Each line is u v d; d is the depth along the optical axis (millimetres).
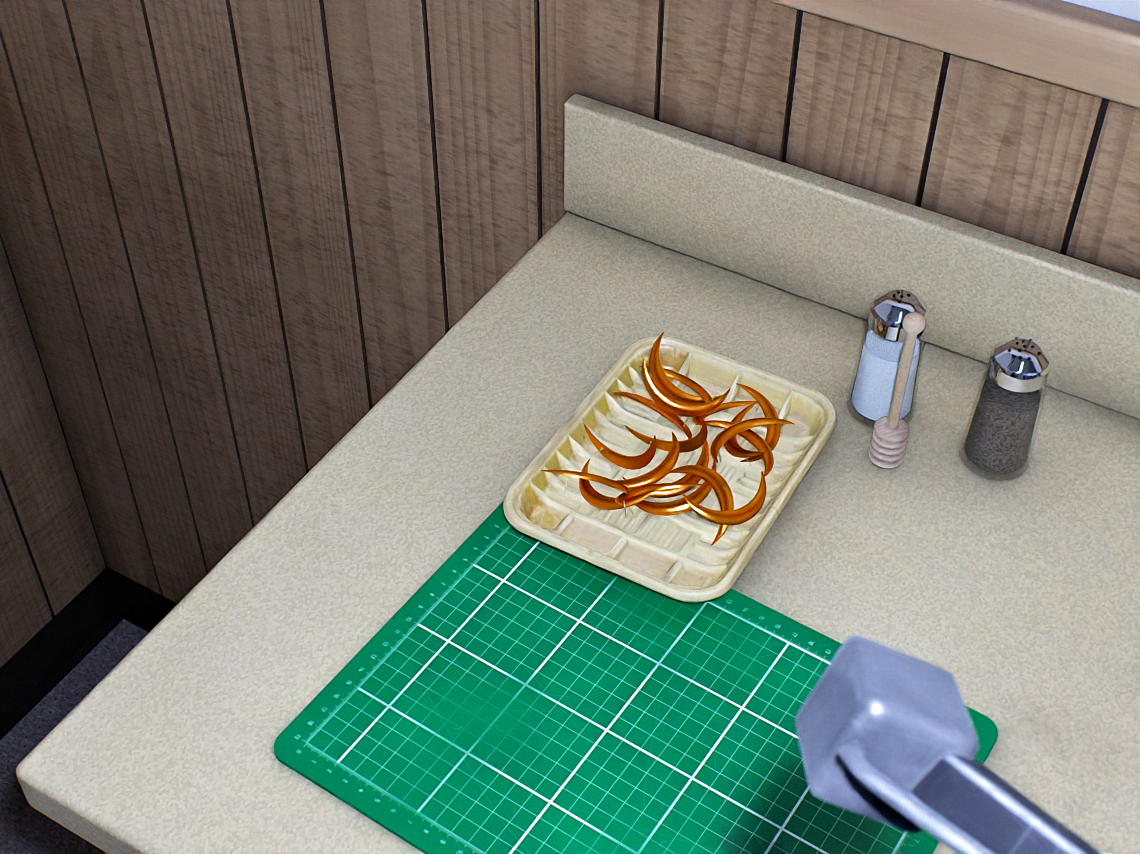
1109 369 936
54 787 763
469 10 1055
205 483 1662
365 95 1161
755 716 790
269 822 749
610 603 842
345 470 917
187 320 1482
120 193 1409
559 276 1046
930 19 862
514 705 794
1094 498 903
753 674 809
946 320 978
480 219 1179
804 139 976
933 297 972
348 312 1339
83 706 797
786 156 991
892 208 952
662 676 807
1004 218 935
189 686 806
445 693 799
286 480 1569
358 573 861
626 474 910
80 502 1834
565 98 1059
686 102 1007
